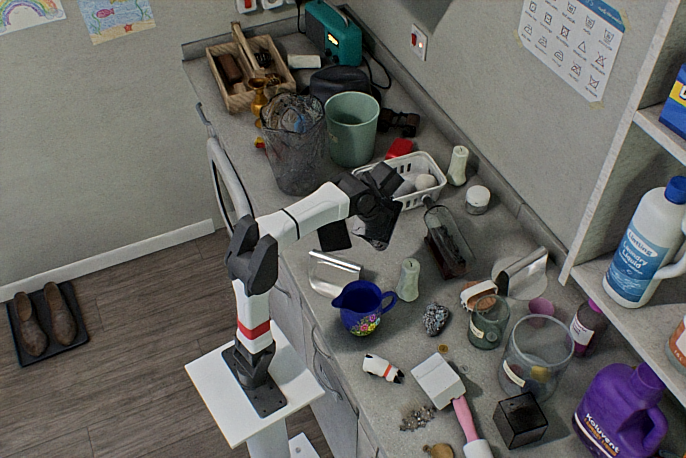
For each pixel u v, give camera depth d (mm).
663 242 1016
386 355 1539
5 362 2573
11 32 2021
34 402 2459
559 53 1452
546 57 1499
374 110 1910
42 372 2543
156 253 2934
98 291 2799
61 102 2259
